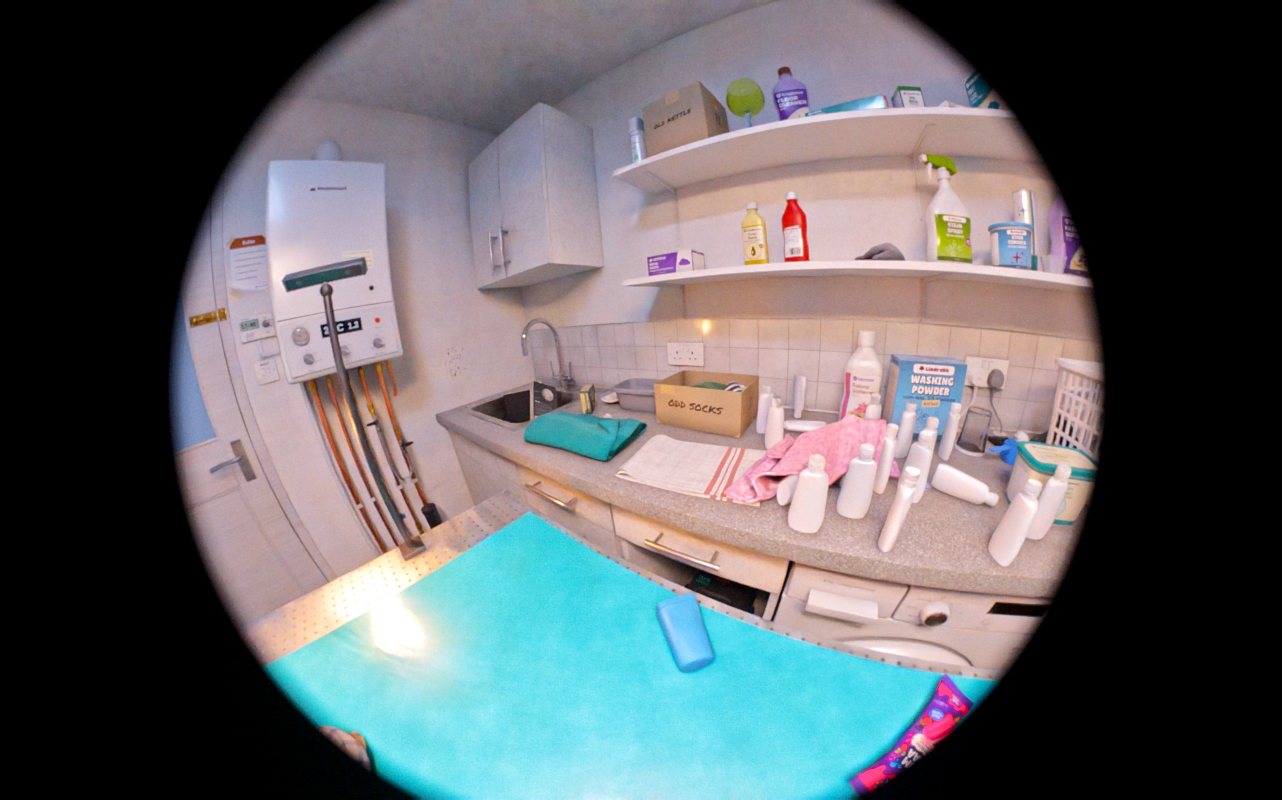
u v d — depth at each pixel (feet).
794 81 1.639
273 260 1.445
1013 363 1.485
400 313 3.329
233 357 1.574
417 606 1.245
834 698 0.687
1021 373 1.445
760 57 1.894
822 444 1.648
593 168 3.412
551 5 1.579
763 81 2.007
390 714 0.613
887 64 1.283
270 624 0.751
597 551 1.781
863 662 0.788
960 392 1.606
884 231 1.968
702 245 3.032
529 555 1.747
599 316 4.151
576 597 1.422
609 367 4.278
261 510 1.798
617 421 2.571
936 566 0.841
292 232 1.535
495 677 0.922
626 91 2.817
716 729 0.693
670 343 3.566
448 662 0.952
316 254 1.789
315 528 2.365
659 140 2.286
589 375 4.560
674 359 3.597
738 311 3.036
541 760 0.586
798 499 1.289
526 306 5.051
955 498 1.172
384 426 3.264
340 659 0.771
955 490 1.166
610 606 1.358
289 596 1.884
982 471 1.283
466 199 3.819
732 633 1.122
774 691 0.798
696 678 0.927
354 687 0.665
